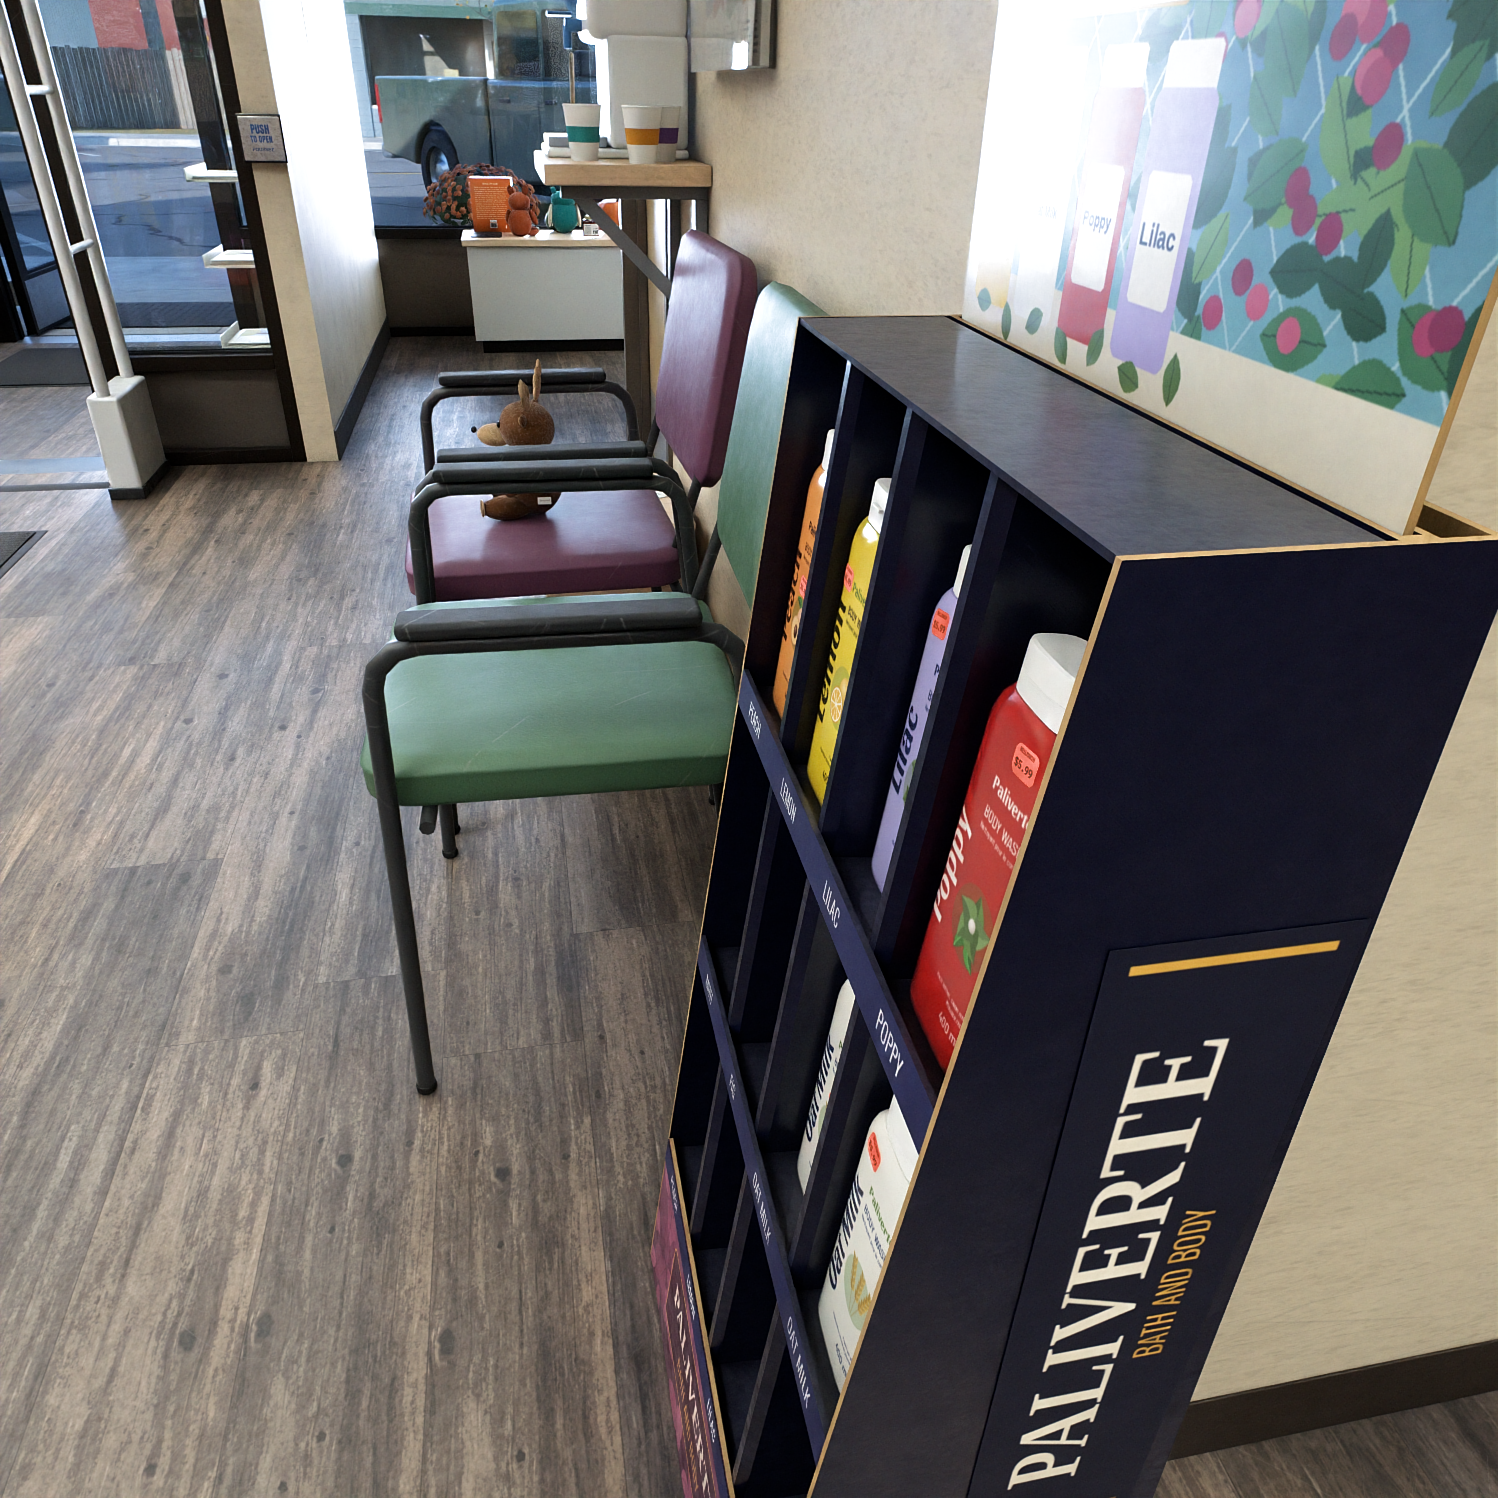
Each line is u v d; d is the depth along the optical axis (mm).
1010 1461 652
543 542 1739
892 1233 564
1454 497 525
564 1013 1498
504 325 5131
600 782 1215
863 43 1107
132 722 2150
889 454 644
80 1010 1484
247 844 1815
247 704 2222
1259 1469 1016
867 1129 626
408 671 1348
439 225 5774
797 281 1436
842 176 1211
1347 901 450
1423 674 394
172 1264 1169
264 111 3134
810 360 724
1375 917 459
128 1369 1073
